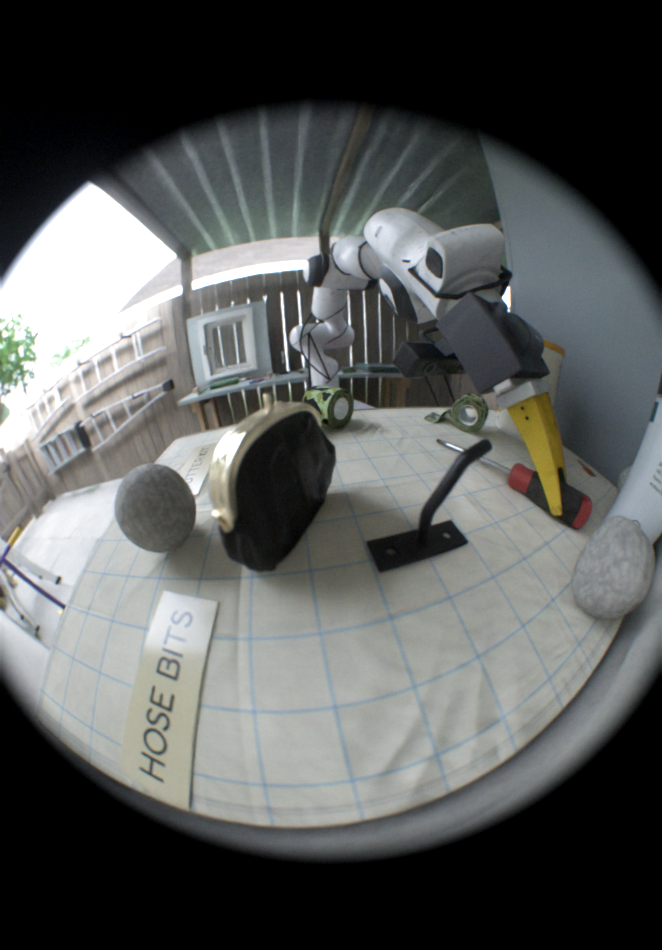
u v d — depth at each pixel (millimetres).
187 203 375
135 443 1835
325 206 736
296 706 61
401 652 82
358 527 155
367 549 139
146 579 111
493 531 138
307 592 115
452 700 54
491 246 65
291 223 930
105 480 1937
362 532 151
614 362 111
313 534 152
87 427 1508
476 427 277
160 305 1162
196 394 1458
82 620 66
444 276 106
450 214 619
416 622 94
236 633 92
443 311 155
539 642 61
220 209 556
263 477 102
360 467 221
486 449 99
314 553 138
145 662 63
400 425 314
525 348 101
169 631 84
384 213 112
